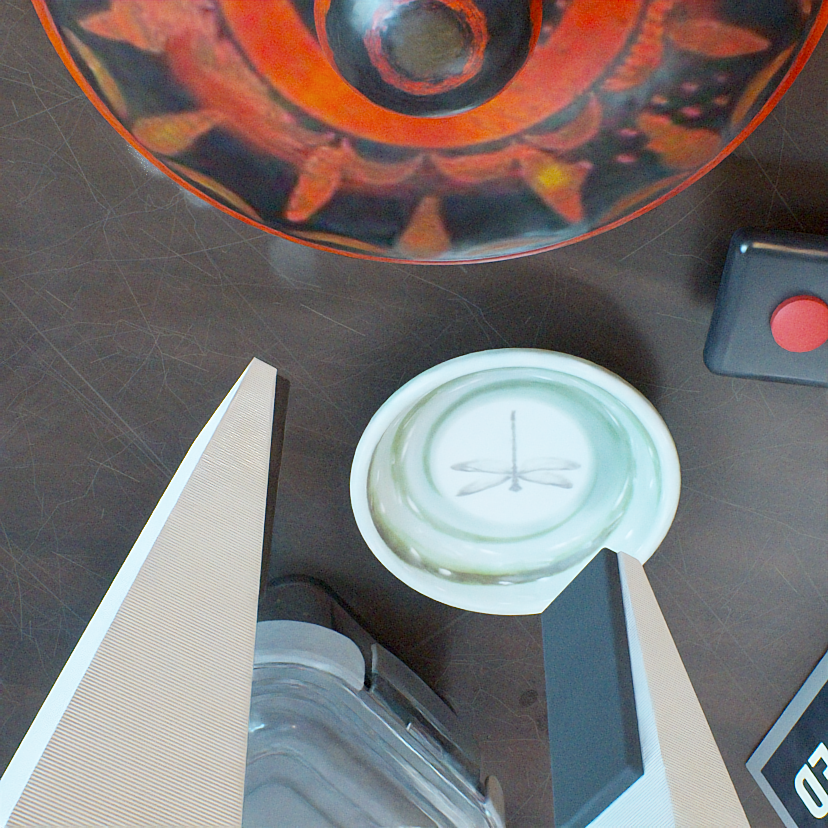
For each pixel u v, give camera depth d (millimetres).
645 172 350
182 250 473
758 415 504
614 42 318
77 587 548
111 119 361
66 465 518
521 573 523
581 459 504
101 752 114
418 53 272
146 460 517
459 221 353
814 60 436
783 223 466
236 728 124
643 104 331
